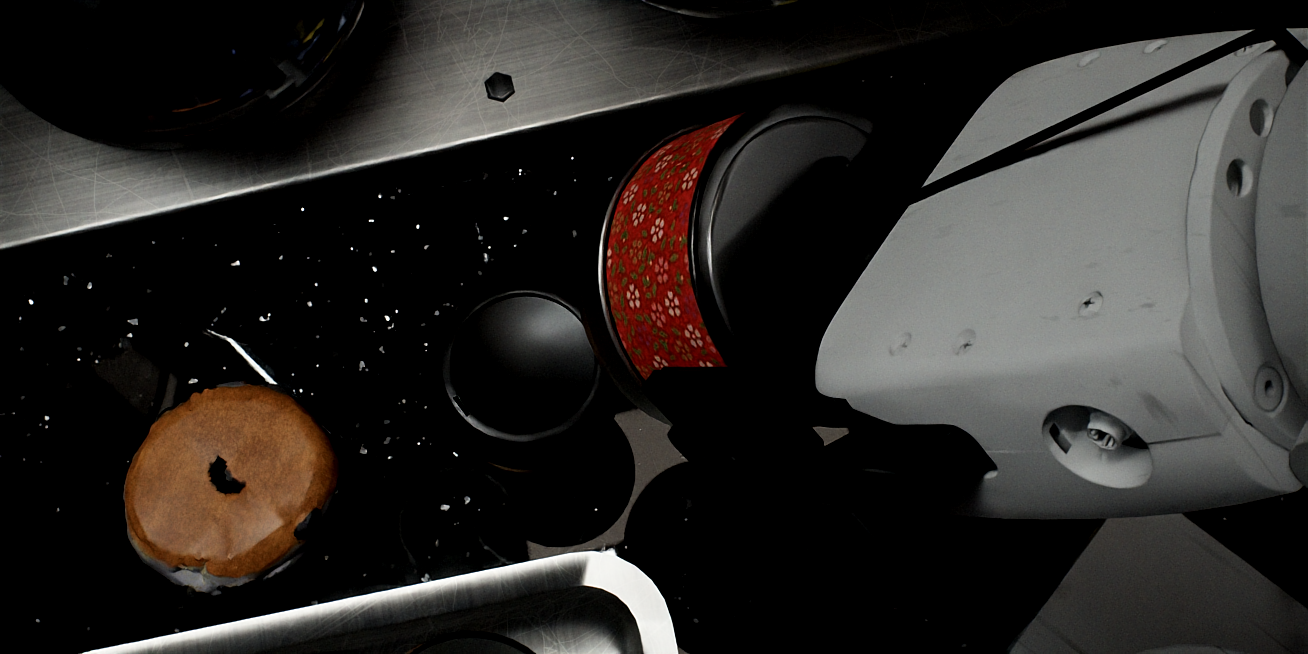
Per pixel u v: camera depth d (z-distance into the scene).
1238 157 0.292
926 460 0.338
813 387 0.368
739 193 0.408
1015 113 0.377
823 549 0.341
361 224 0.709
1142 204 0.314
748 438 0.378
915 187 0.437
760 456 0.373
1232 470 0.299
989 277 0.333
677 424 0.409
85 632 0.664
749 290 0.406
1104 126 0.343
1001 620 0.662
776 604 0.665
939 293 0.342
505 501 0.677
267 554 0.640
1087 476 0.322
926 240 0.362
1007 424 0.324
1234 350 0.290
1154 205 0.311
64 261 0.706
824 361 0.359
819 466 0.379
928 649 0.660
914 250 0.363
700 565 0.669
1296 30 0.331
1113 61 0.366
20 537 0.675
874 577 0.667
